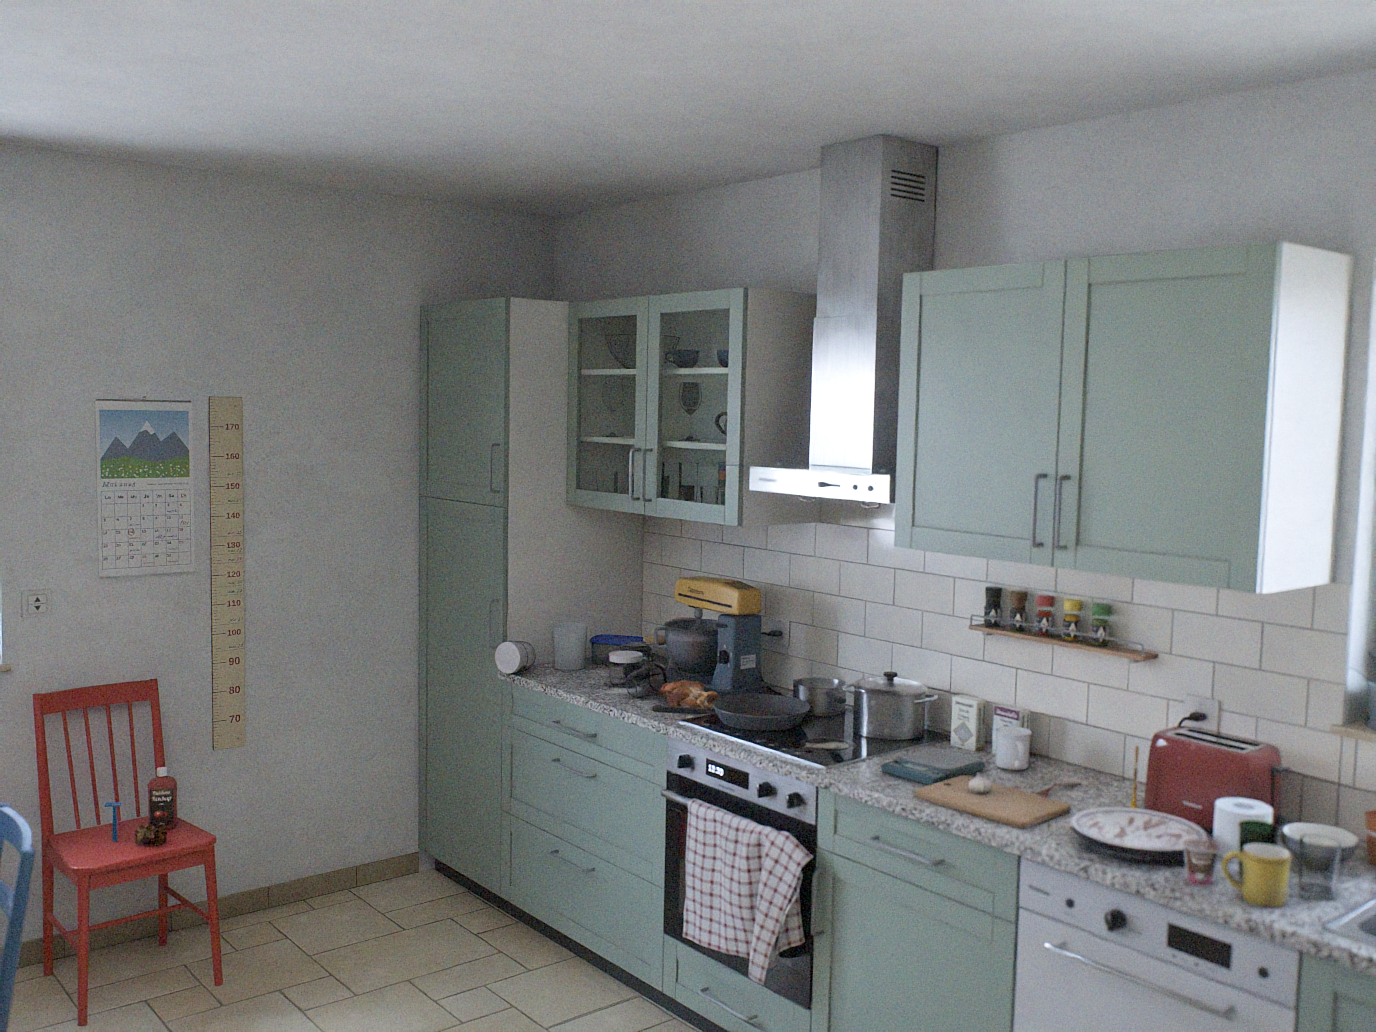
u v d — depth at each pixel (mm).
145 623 4143
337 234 4457
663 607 4572
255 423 4324
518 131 3465
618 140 3556
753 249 4146
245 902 4424
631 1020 3723
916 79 2832
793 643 4062
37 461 3899
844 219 3510
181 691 4235
